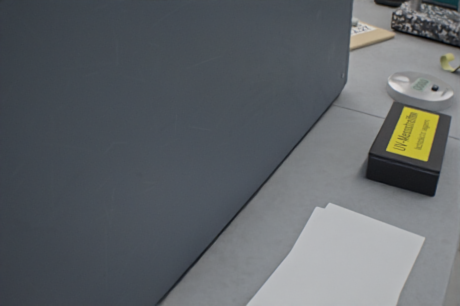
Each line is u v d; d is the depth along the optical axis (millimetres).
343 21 558
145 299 318
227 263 377
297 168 485
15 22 179
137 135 272
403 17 826
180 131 310
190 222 349
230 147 376
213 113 341
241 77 365
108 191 260
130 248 290
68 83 216
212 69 326
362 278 359
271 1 379
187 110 311
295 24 432
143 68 262
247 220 420
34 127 203
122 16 236
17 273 211
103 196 257
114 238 274
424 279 356
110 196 263
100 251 265
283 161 495
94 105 235
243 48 357
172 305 342
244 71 367
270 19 385
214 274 367
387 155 449
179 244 342
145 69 264
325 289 351
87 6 213
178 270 349
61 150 222
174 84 291
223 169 375
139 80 261
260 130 418
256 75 387
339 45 564
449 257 375
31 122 201
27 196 208
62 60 209
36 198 214
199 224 361
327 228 408
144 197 292
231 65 347
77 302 256
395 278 357
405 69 702
